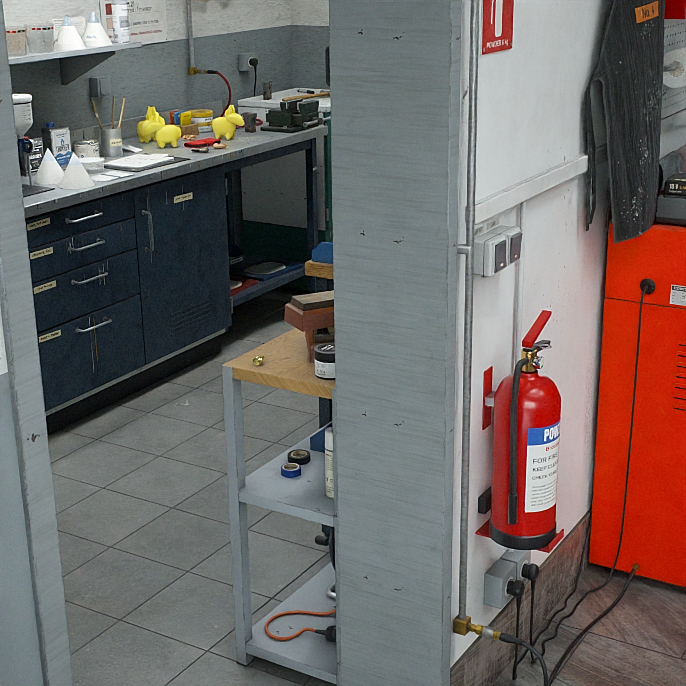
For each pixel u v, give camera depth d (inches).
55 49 180.98
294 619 123.55
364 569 106.35
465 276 95.23
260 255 238.97
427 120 90.29
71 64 195.57
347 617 109.05
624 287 124.98
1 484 55.80
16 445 56.21
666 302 123.07
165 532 147.63
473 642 111.48
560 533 105.98
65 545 144.87
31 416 56.29
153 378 195.85
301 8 250.07
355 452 103.06
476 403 103.20
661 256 121.94
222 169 198.88
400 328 96.97
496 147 98.30
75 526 149.45
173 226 190.15
